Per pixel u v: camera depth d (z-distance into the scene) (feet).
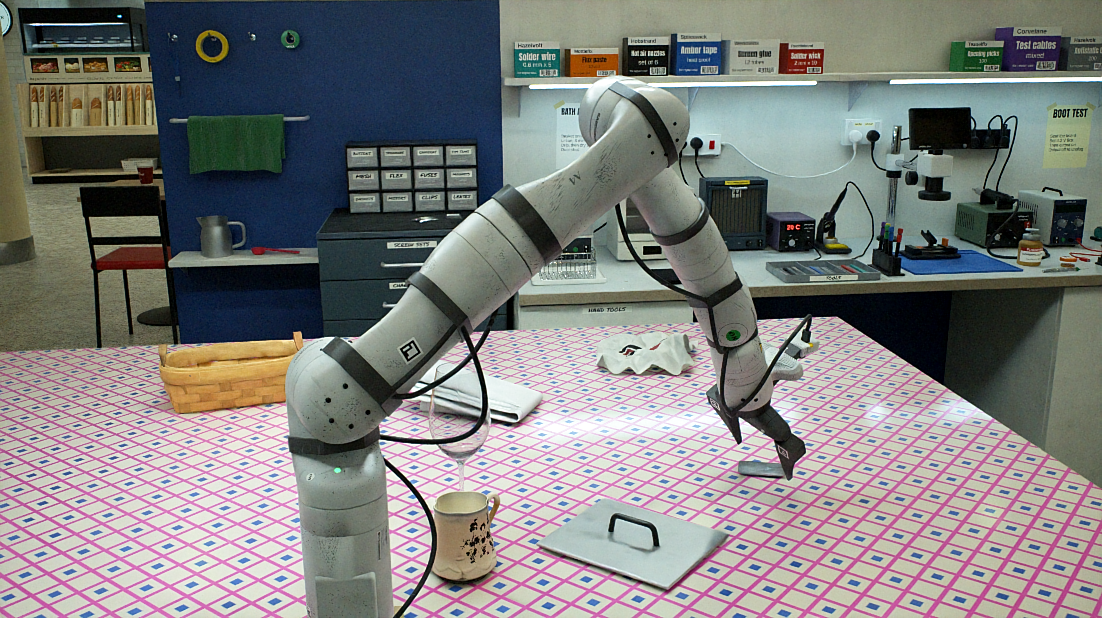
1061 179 10.714
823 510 4.619
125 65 38.024
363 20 9.594
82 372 6.712
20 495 4.859
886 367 6.646
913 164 9.818
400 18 9.624
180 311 10.115
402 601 3.895
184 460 5.255
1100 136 10.637
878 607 3.820
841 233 10.614
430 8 9.629
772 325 7.667
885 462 5.141
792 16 9.990
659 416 5.811
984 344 10.292
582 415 5.839
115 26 44.613
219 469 5.138
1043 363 9.271
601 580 4.034
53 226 28.583
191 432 5.639
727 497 4.762
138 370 6.742
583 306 8.512
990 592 3.915
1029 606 3.815
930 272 8.905
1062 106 10.510
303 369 3.242
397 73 9.749
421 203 9.901
